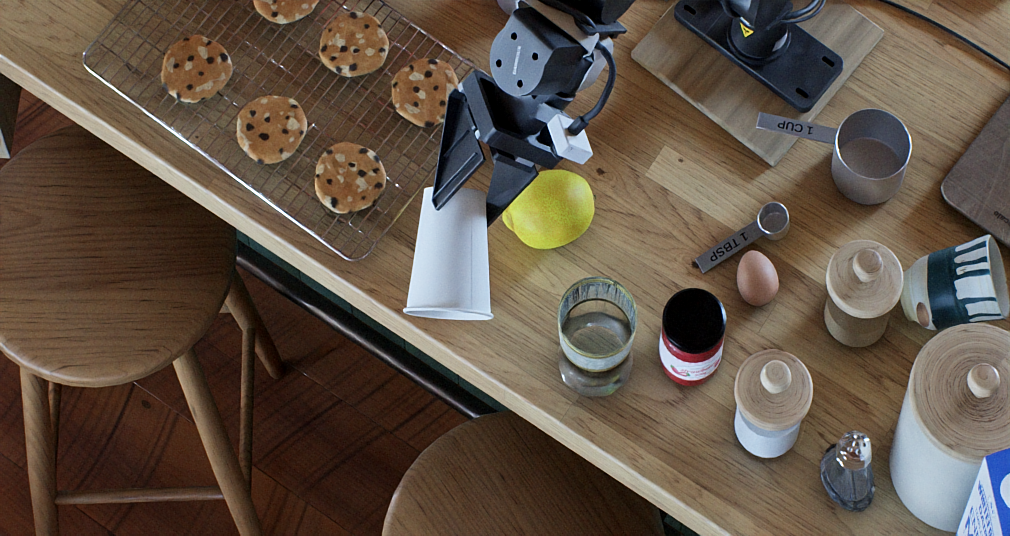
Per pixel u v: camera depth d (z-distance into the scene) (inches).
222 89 104.37
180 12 106.13
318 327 140.17
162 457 136.67
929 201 101.59
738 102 103.33
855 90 104.03
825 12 105.29
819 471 96.25
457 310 91.37
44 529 126.54
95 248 114.15
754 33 102.19
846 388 97.83
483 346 98.82
